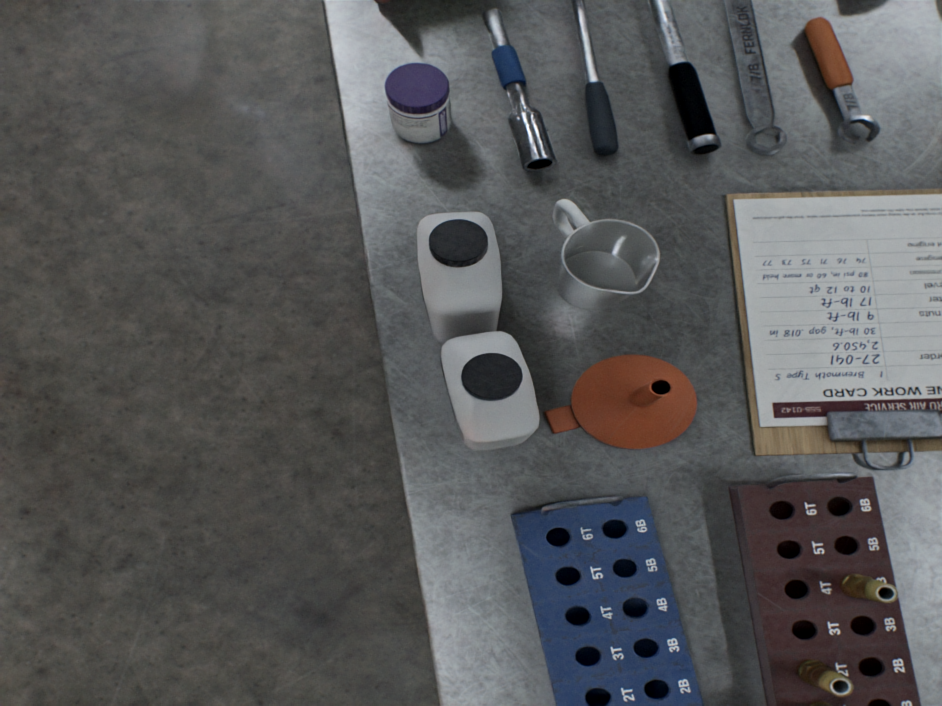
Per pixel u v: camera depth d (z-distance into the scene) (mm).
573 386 865
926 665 812
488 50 941
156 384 1793
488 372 640
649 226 900
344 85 932
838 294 880
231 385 1793
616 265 887
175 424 1776
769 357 866
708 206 905
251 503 1743
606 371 845
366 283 1838
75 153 1898
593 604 792
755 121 914
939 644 815
